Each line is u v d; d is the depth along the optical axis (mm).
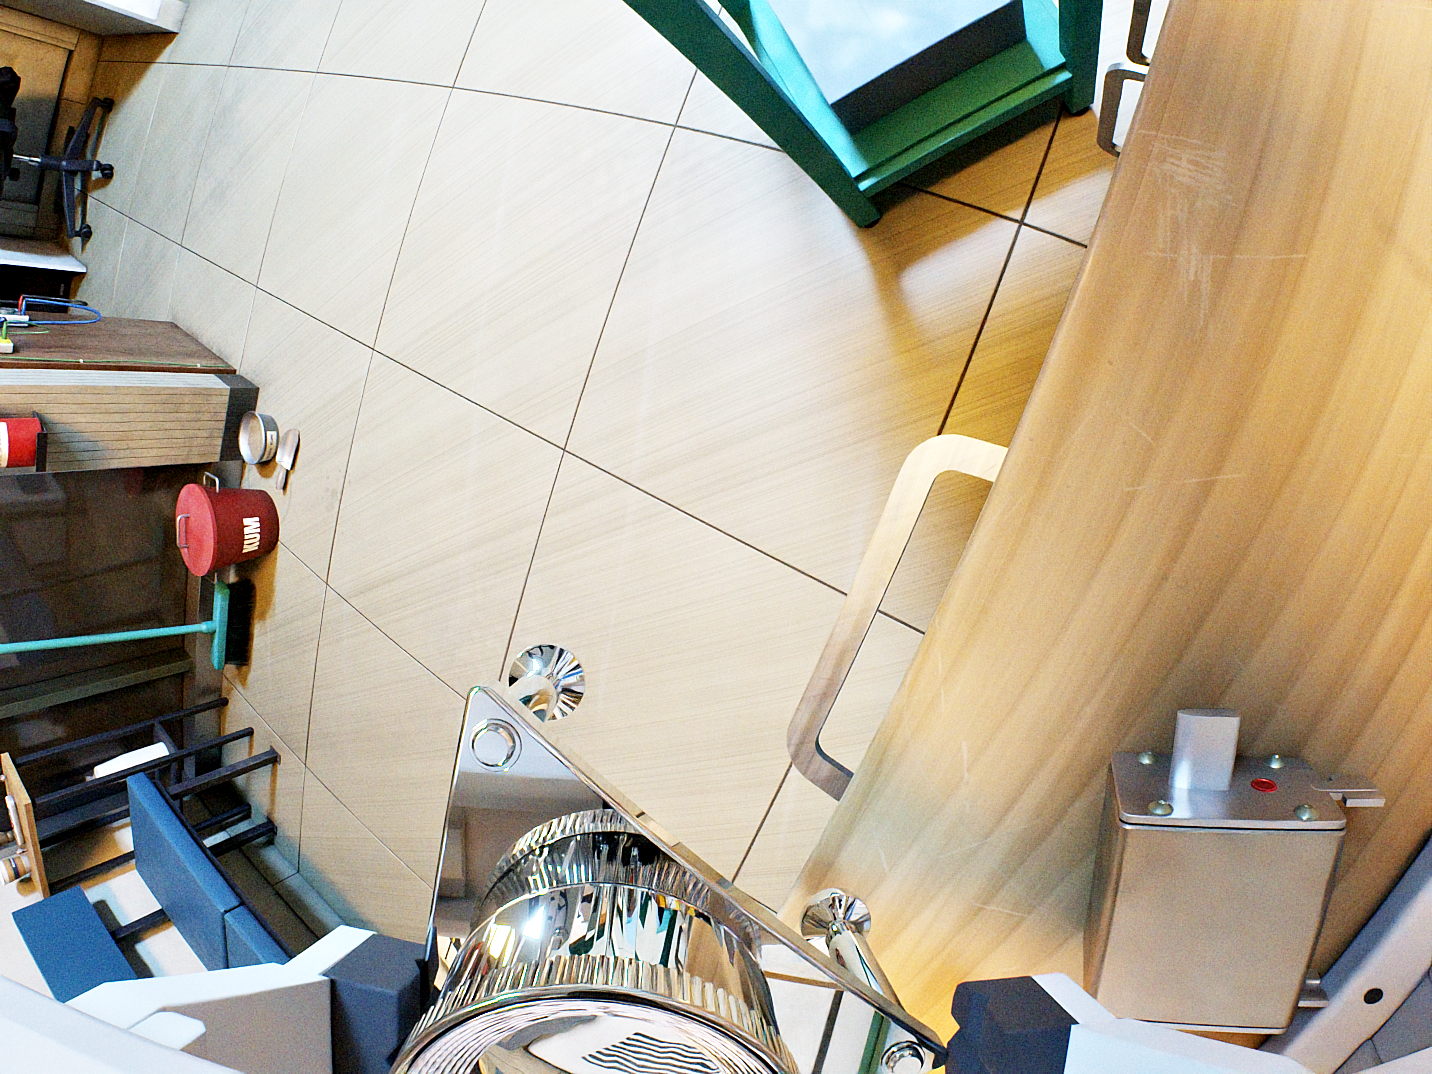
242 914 1277
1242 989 104
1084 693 142
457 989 55
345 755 1661
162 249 1954
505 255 1300
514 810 74
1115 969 114
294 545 1668
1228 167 121
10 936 1183
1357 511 116
